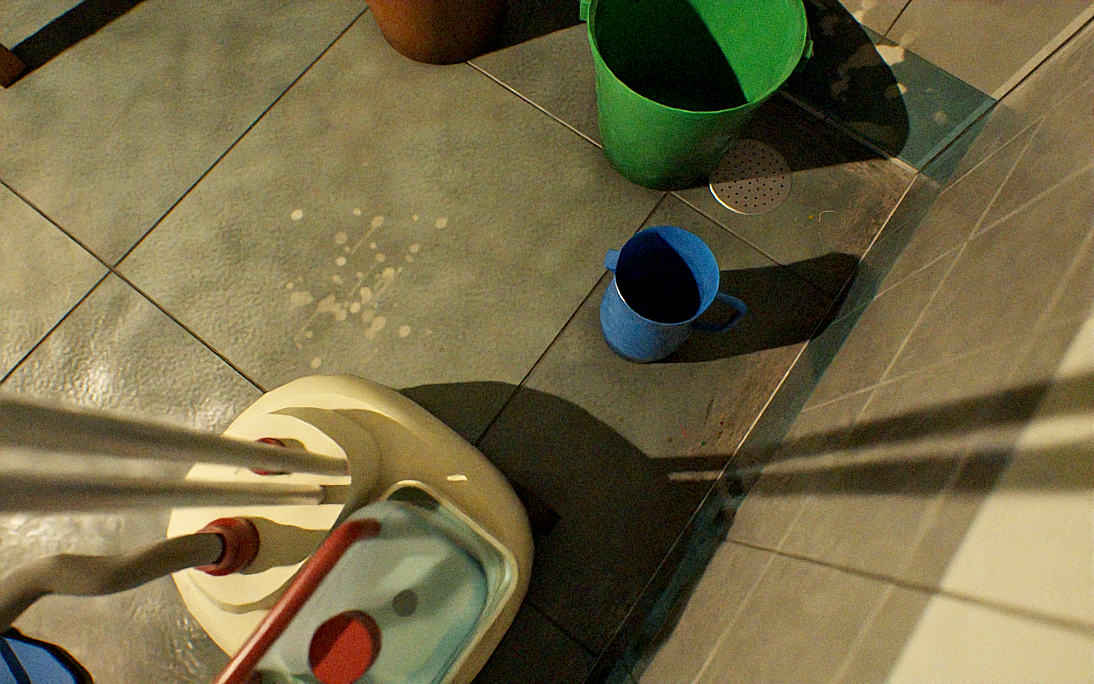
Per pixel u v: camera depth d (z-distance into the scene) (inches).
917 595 10.11
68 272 32.26
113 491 10.51
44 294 31.97
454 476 22.78
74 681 26.91
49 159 33.93
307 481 20.45
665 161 29.51
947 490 11.38
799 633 12.77
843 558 13.15
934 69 27.62
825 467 17.51
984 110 27.73
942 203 24.48
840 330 26.11
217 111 34.62
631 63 32.84
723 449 29.72
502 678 27.33
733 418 30.14
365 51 35.54
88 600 28.27
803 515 16.68
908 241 25.52
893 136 31.99
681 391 30.49
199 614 21.85
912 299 20.16
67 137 34.26
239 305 31.75
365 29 35.92
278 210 33.07
